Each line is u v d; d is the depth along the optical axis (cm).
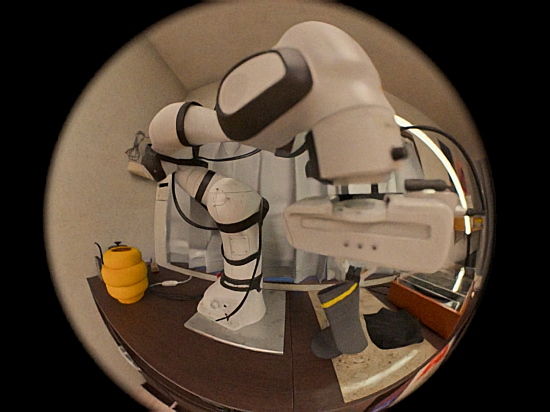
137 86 21.3
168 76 36.8
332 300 13.3
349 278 13.3
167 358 10.0
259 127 8.7
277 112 7.4
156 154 22.0
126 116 26.0
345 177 8.4
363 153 5.9
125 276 19.0
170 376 6.4
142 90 26.2
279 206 54.2
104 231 27.5
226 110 8.1
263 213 32.7
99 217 24.8
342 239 11.7
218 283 30.3
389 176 6.9
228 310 25.9
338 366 11.6
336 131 6.5
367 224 9.5
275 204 53.7
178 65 34.2
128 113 26.3
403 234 7.1
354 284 13.6
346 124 5.8
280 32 22.3
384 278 45.2
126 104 22.0
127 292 18.4
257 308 28.1
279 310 31.7
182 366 9.8
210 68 46.7
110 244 30.5
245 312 25.6
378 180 6.9
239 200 20.6
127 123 28.7
